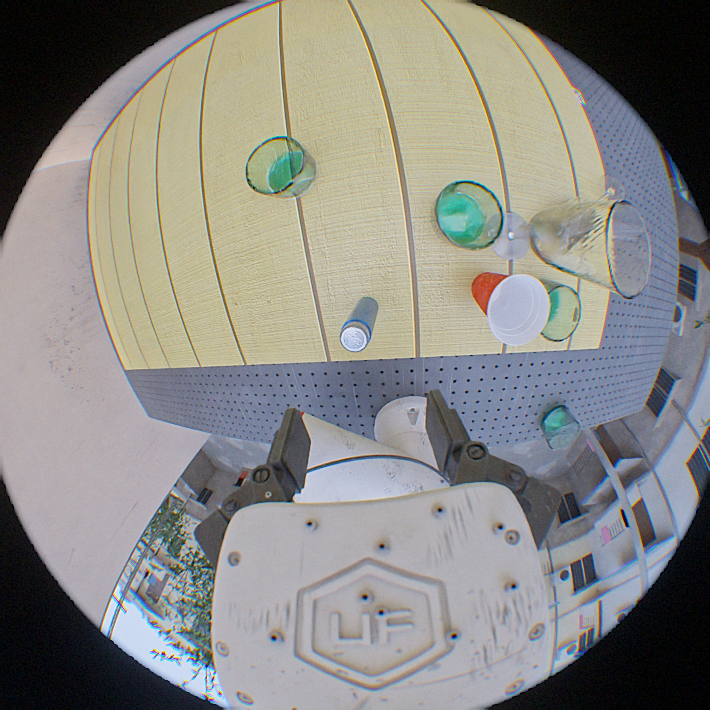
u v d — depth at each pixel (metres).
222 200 0.277
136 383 0.596
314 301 0.344
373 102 0.178
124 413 0.691
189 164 0.239
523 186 0.200
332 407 0.445
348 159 0.233
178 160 0.232
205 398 0.518
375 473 0.254
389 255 0.293
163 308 0.401
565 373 0.322
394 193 0.250
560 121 0.104
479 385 0.368
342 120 0.200
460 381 0.371
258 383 0.451
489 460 0.083
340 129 0.209
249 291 0.352
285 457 0.096
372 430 0.459
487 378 0.359
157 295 0.387
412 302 0.320
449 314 0.318
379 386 0.403
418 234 0.272
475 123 0.168
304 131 0.213
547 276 0.254
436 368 0.367
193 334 0.419
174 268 0.349
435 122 0.182
